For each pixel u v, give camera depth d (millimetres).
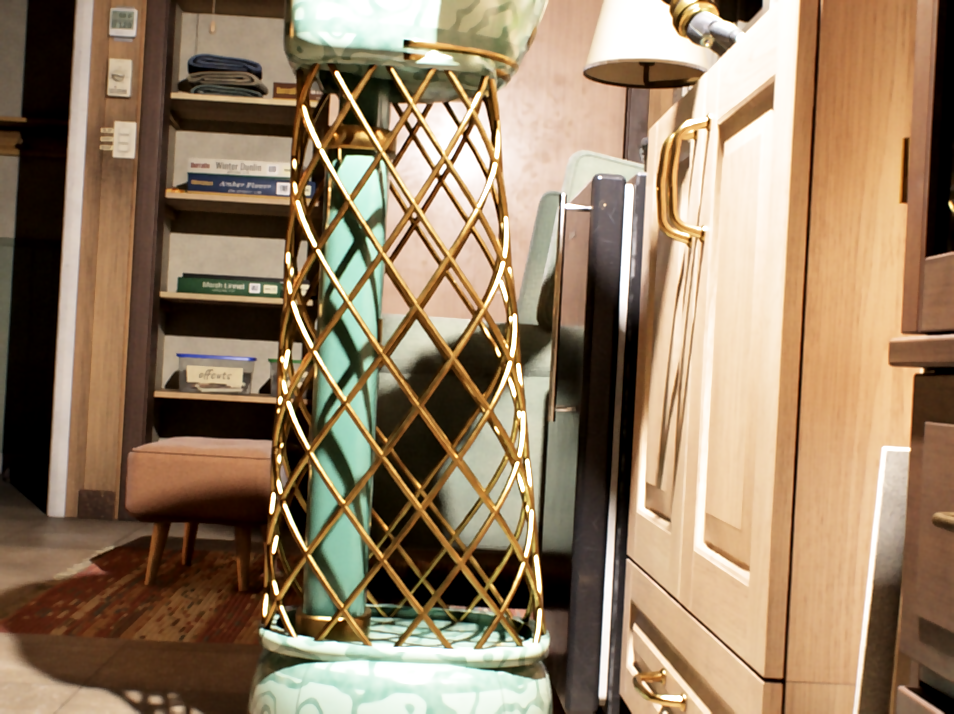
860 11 1236
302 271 1731
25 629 2630
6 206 5722
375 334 1792
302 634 1772
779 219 1261
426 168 4493
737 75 1467
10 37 5726
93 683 2251
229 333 5218
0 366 5711
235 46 5225
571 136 4512
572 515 2077
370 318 1782
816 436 1233
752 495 1328
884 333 1236
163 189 4512
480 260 4498
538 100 4509
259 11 5139
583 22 4516
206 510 3125
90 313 4426
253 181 4817
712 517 1480
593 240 2051
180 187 5214
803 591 1231
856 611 1233
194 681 2303
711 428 1505
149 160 4422
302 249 5231
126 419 4415
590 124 4515
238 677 2349
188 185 4801
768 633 1232
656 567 1783
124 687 2236
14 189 5723
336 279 1718
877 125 1236
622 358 2062
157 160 4424
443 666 1683
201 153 5218
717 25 1898
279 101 4797
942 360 961
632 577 1965
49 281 5721
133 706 2120
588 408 2048
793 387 1234
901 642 1038
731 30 1882
